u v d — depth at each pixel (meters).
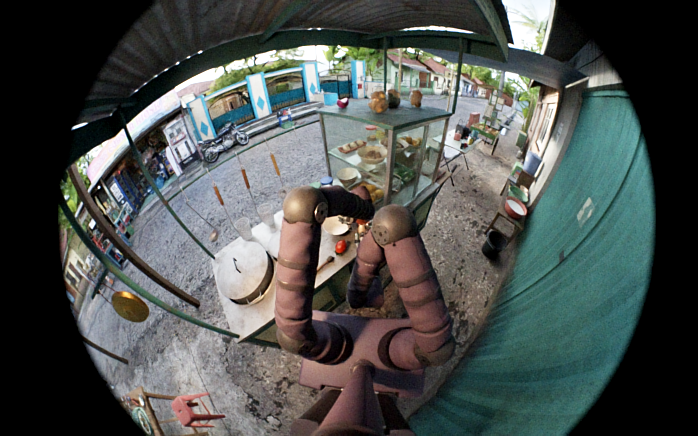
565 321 0.287
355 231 1.012
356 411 0.079
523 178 1.849
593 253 0.262
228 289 0.678
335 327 0.509
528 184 1.811
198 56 0.346
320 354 0.398
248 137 4.971
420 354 0.331
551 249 0.758
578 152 0.560
